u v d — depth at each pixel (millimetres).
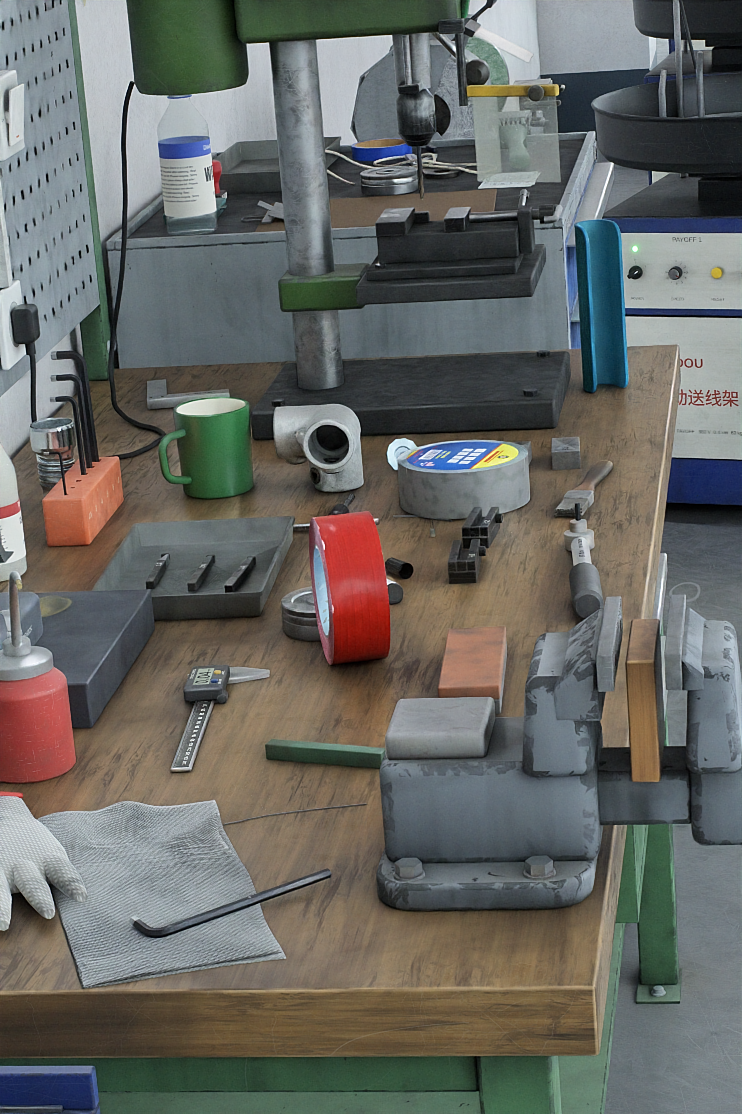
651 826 3559
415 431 3112
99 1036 1809
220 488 2913
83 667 2301
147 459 3099
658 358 3379
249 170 4125
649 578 2555
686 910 3853
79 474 2864
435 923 1859
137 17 3083
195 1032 1798
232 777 2144
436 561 2646
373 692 2306
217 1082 1859
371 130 4483
